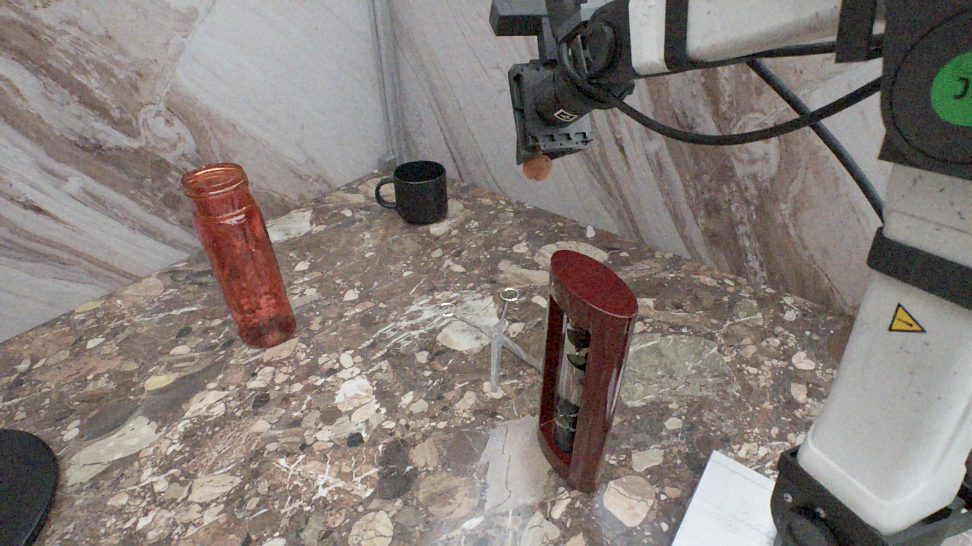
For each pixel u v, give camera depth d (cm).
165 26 65.5
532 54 76.1
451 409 53.6
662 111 67.8
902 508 25.2
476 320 65.3
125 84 64.2
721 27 29.1
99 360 60.5
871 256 23.6
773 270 68.5
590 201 82.2
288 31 78.9
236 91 75.8
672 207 73.5
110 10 60.4
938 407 22.7
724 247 71.4
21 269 62.4
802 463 29.5
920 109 18.9
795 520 29.9
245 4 72.4
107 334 64.2
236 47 73.5
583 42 39.8
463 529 43.1
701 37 30.6
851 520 27.0
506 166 90.1
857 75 53.0
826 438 28.2
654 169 72.5
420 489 46.2
